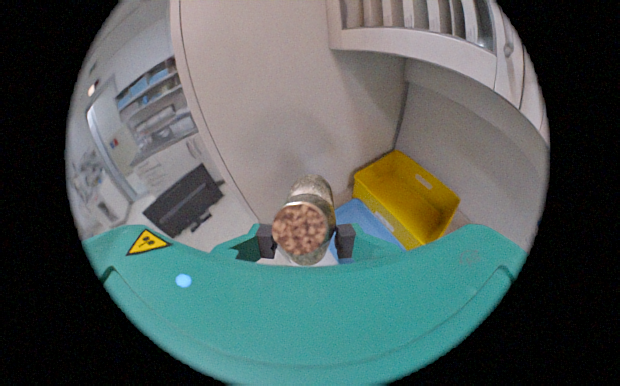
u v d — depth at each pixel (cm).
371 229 47.2
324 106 35.6
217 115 25.0
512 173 13.5
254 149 33.0
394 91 44.9
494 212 20.4
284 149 37.0
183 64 16.8
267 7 17.6
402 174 61.1
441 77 29.7
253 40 20.6
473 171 30.5
